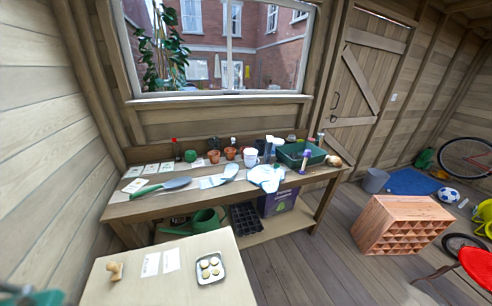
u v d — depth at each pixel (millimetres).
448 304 891
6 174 329
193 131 1077
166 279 502
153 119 949
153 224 1273
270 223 1300
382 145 2030
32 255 354
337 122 1473
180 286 486
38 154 429
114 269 475
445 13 1182
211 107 1033
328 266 1179
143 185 792
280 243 1353
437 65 1589
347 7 924
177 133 1046
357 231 1350
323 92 1266
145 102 785
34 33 428
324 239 1390
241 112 1123
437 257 1189
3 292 167
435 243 1306
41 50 457
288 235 1424
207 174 898
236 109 1098
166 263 548
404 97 1670
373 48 1198
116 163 916
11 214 325
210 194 752
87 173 656
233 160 1047
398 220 984
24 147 385
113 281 473
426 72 1583
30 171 395
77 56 610
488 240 1292
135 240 736
